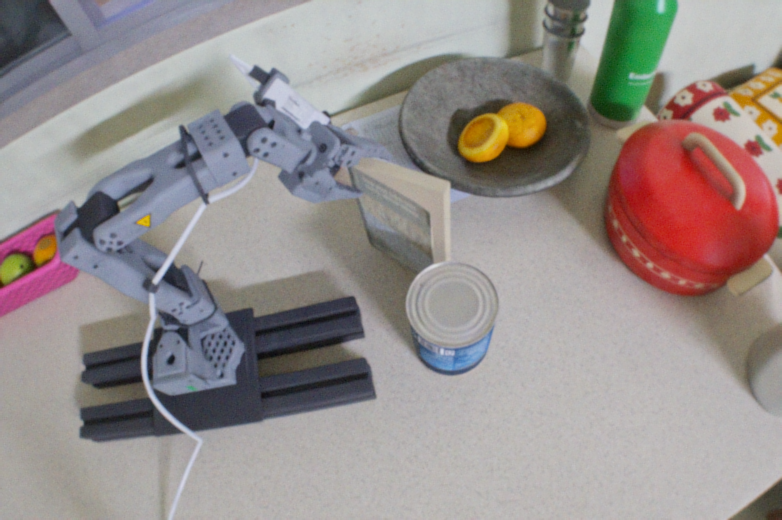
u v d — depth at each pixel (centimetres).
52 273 60.7
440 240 51.1
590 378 49.0
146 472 49.9
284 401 48.4
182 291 40.8
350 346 54.7
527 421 47.9
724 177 42.8
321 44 63.0
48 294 64.5
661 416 45.6
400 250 55.1
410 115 62.8
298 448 49.7
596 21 76.0
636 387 47.6
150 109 60.4
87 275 65.0
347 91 72.2
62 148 58.5
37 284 61.1
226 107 65.9
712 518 39.2
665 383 47.2
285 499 47.1
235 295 59.9
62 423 54.0
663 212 44.7
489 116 61.2
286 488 47.7
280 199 66.3
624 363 49.1
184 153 31.8
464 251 58.6
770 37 96.9
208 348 49.8
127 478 49.7
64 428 53.6
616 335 50.8
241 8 58.4
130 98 57.5
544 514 43.0
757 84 92.8
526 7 68.9
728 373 46.2
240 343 50.3
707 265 42.8
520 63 64.6
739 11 84.3
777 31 95.5
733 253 41.9
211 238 64.7
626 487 42.8
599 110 64.0
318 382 49.6
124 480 49.6
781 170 69.2
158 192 31.3
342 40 63.7
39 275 59.6
